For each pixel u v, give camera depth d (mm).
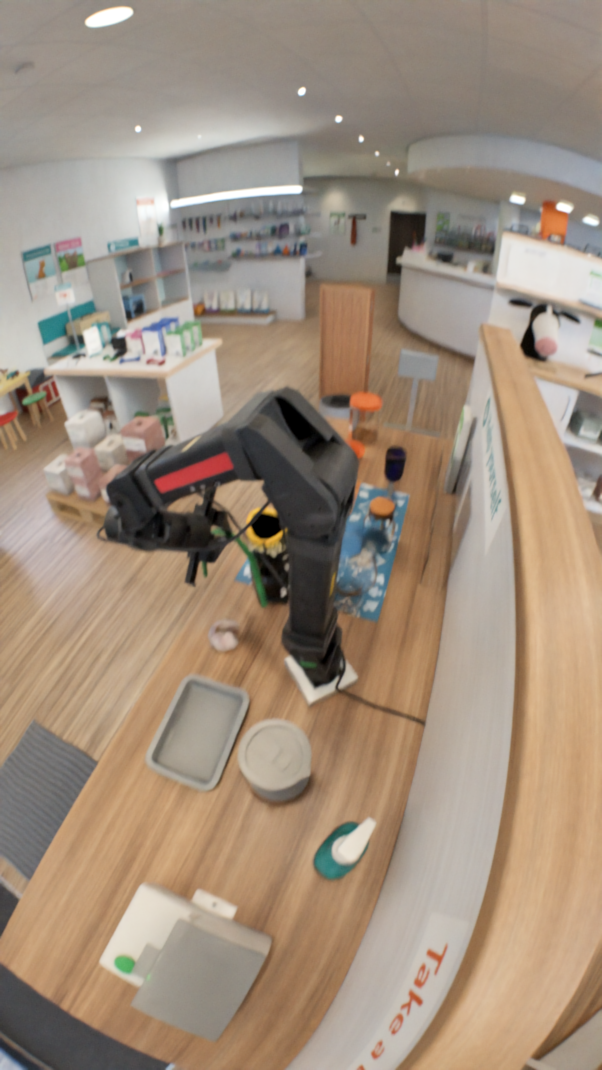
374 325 5488
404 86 1619
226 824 452
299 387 3642
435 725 480
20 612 1781
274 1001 258
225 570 796
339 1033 163
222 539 661
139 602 1840
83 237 3613
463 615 524
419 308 4678
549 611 249
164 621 1760
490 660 338
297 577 428
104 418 2642
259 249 4980
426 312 4563
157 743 519
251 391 3605
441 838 275
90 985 236
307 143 3911
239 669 634
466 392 3605
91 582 1934
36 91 881
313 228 8568
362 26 741
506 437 436
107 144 2688
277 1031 214
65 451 2971
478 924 124
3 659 1570
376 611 711
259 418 306
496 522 456
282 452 303
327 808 468
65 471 2182
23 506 2446
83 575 1970
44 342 3697
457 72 1143
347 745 535
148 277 4504
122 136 2549
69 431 2279
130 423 2147
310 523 341
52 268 3406
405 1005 129
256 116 2608
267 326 5477
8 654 1593
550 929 101
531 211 5408
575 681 207
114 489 447
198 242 5186
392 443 1143
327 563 395
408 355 1975
